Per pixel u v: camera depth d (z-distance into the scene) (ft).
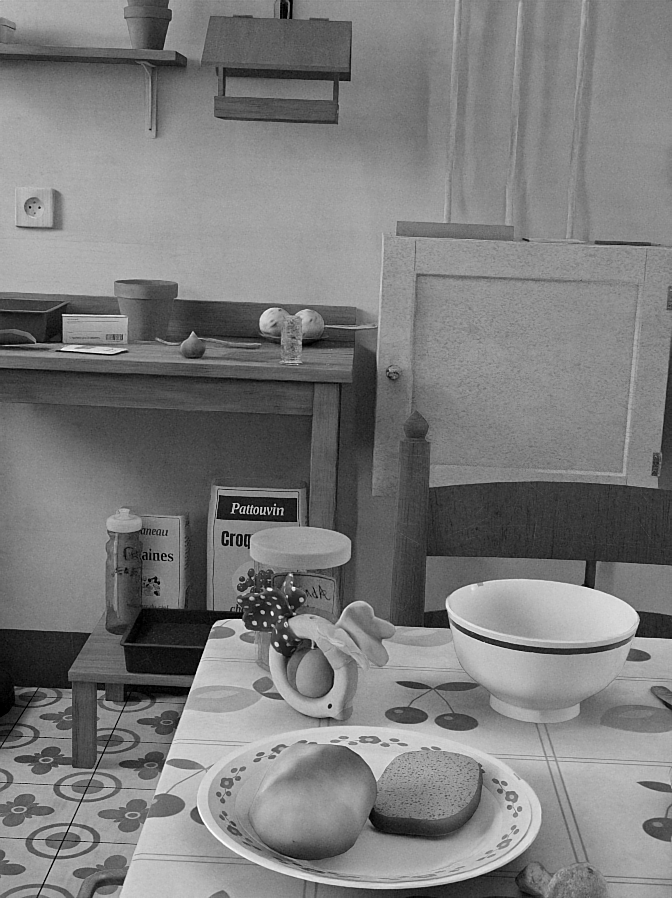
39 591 9.279
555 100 8.506
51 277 8.820
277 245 8.740
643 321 8.188
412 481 4.035
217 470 9.067
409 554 4.046
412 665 3.363
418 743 2.755
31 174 8.683
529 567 9.156
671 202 8.621
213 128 8.594
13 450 9.073
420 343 8.273
